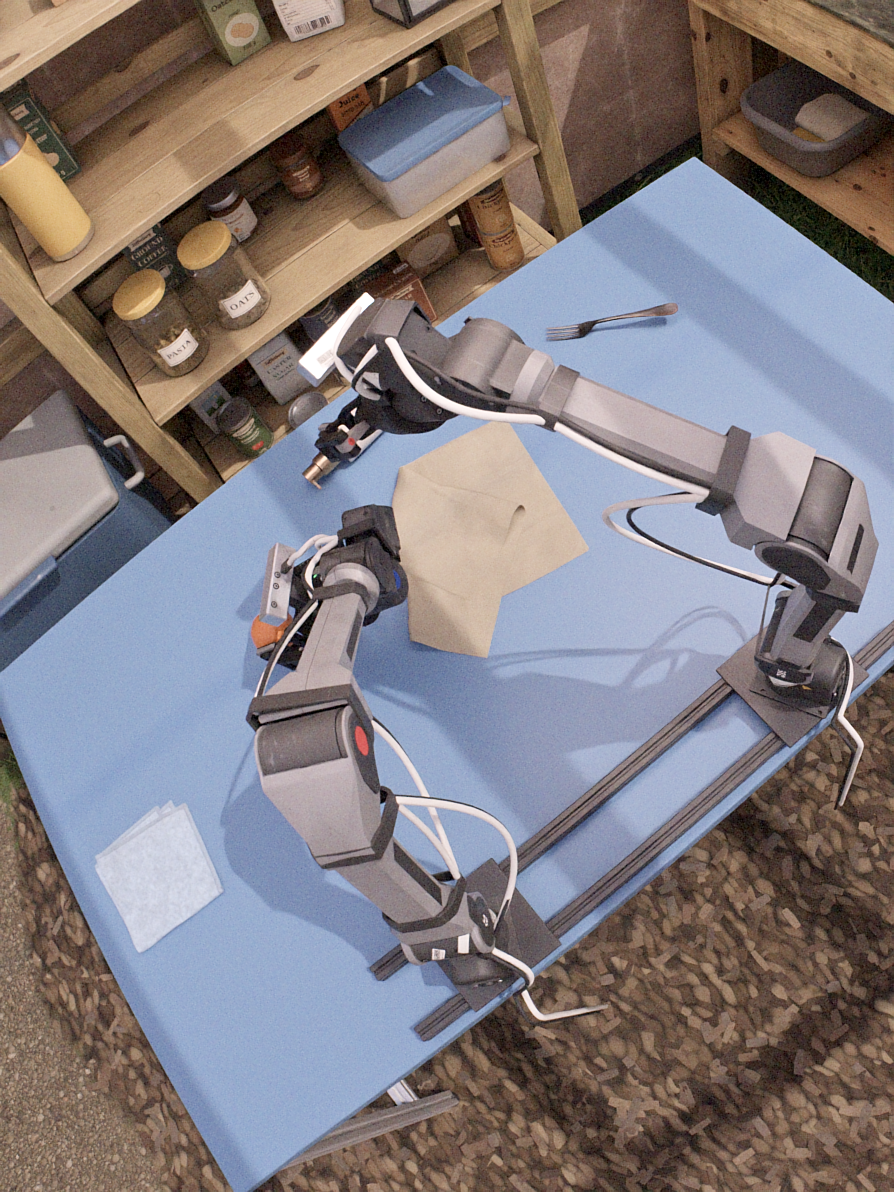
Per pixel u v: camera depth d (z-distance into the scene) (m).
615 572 1.195
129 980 0.946
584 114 2.156
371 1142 1.479
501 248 1.849
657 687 1.120
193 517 1.266
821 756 1.837
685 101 2.376
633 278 1.430
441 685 1.132
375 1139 1.482
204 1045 0.910
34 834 1.777
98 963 1.638
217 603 1.197
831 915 1.684
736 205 1.495
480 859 1.026
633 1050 1.573
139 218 1.136
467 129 1.489
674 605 1.170
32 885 1.718
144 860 1.014
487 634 1.161
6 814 1.799
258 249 1.526
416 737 1.100
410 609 1.167
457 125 1.483
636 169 2.423
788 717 1.068
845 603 0.785
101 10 0.899
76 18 0.898
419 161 1.459
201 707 1.124
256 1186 0.843
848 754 1.836
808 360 1.339
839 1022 1.582
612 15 1.998
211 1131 0.860
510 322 1.401
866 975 1.624
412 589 1.180
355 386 0.698
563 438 1.296
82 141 1.248
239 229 1.510
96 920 0.982
